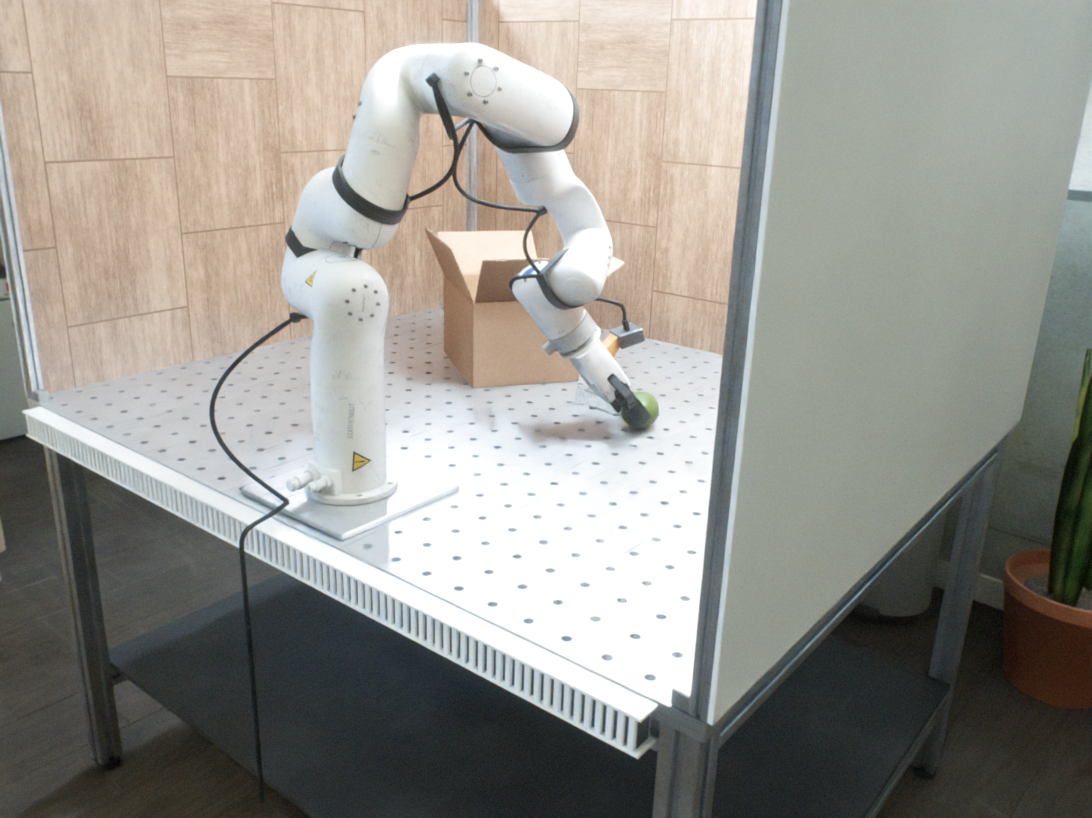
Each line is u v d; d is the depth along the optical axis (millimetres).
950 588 1773
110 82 1605
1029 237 1399
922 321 1069
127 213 1680
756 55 674
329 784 1506
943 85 941
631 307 2138
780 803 1498
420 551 1139
